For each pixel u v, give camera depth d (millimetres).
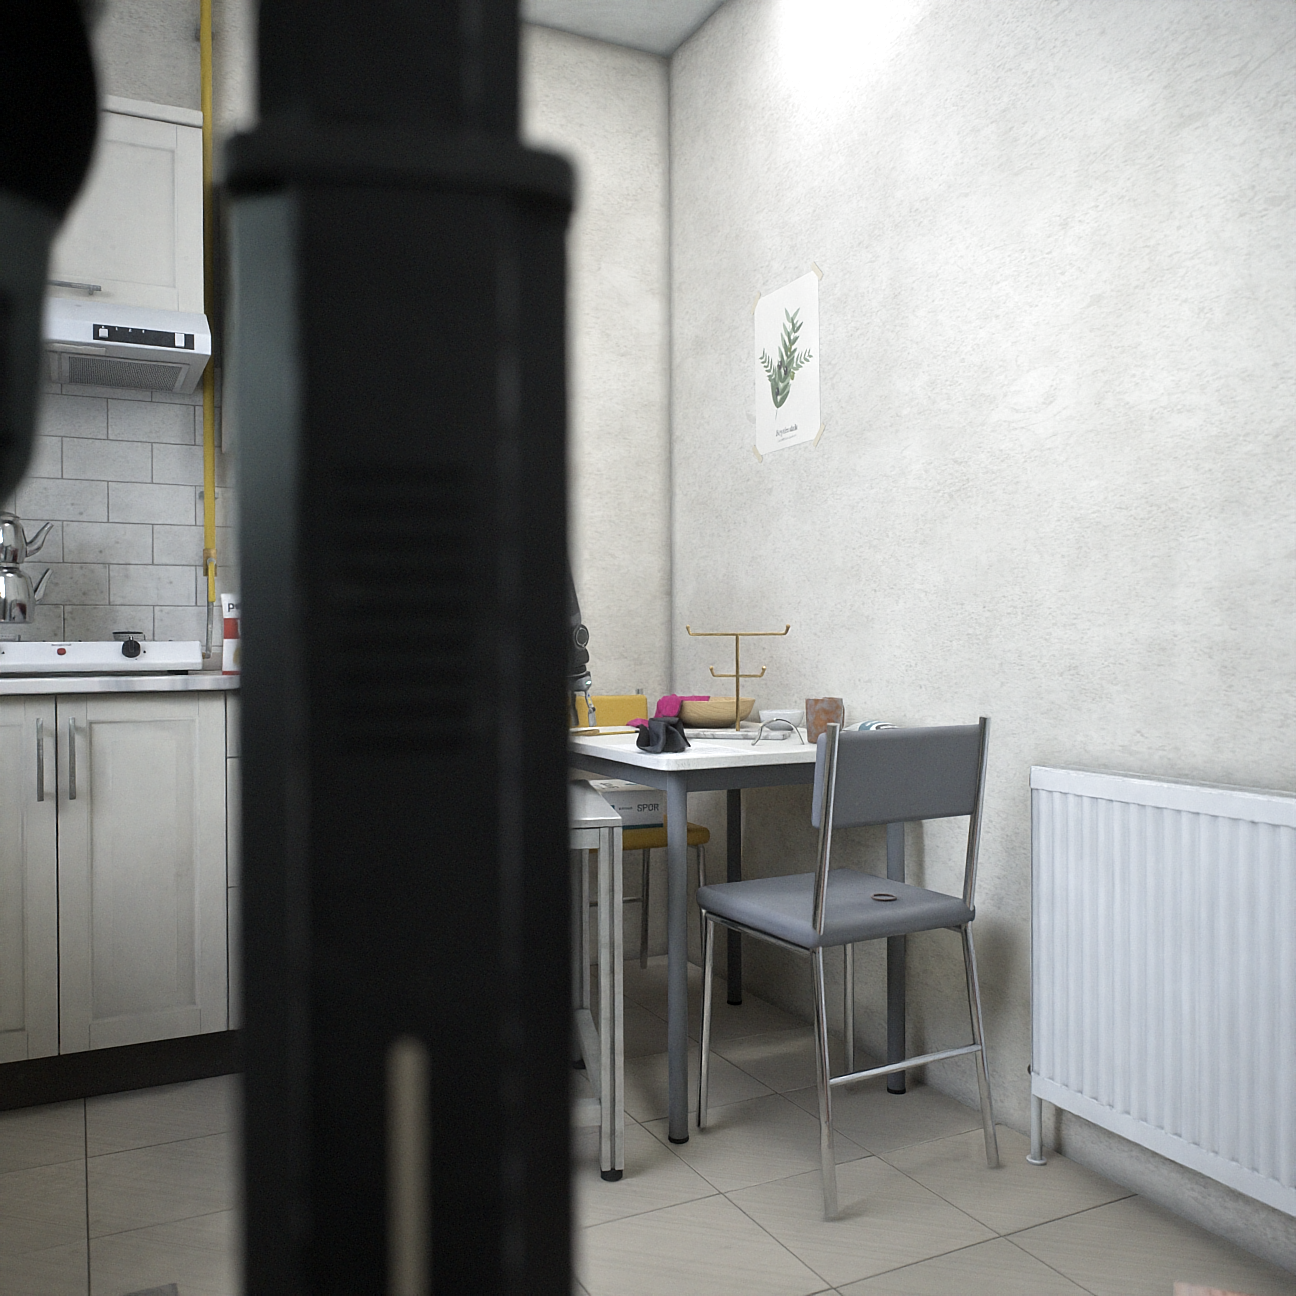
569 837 409
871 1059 2672
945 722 2453
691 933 3474
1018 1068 2271
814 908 1966
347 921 376
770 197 3050
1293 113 1745
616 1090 2071
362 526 376
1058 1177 2082
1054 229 2170
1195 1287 1255
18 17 450
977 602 2363
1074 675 2136
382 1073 378
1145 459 1990
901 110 2567
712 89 3321
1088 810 1983
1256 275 1801
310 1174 374
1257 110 1798
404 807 378
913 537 2542
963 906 2134
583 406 3442
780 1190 2038
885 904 2119
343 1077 376
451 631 381
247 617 387
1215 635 1871
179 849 2487
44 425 2808
